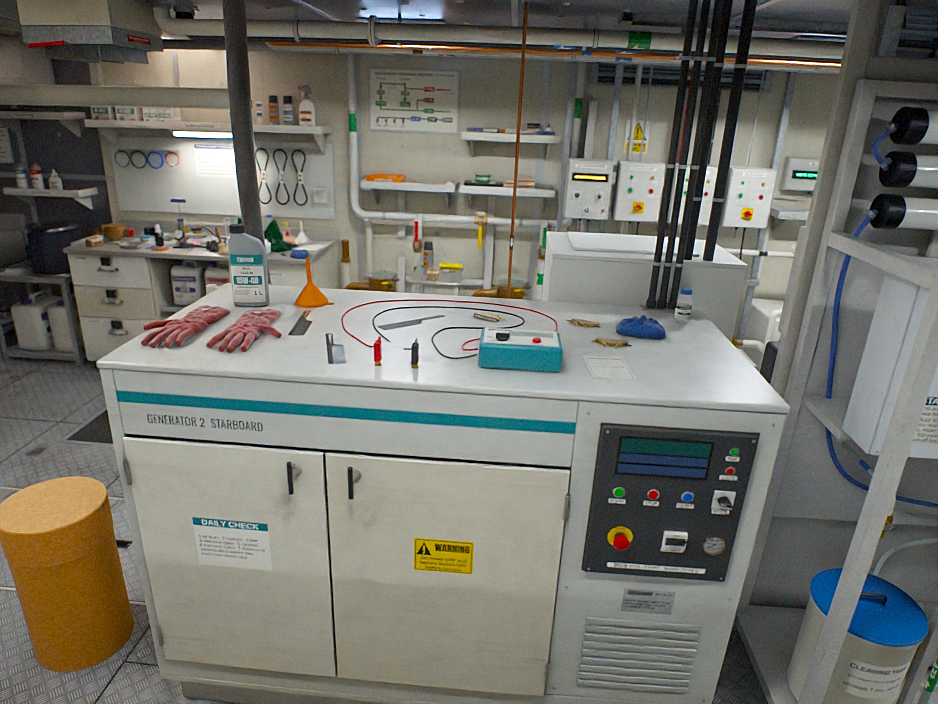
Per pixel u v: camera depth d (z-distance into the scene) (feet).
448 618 5.383
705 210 11.984
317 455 4.894
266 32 7.851
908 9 5.160
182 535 5.286
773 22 7.345
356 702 6.089
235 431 4.928
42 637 6.301
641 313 6.493
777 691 6.248
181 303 13.501
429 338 5.543
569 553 5.099
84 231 14.572
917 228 5.404
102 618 6.504
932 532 6.946
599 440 4.703
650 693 5.584
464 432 4.774
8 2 8.037
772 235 13.417
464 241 13.983
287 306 6.261
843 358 6.126
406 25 7.709
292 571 5.330
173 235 14.170
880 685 5.521
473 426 4.746
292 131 12.650
